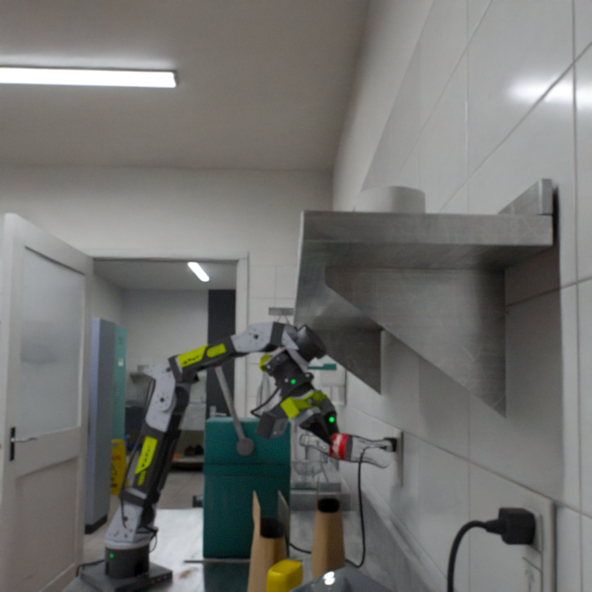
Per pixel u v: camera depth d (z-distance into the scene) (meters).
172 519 1.701
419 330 0.638
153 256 3.411
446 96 0.923
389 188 0.638
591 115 0.475
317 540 1.132
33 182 3.438
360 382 1.967
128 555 1.158
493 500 0.687
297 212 3.469
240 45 2.180
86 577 1.172
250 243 3.450
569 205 0.511
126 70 2.352
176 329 8.268
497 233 0.526
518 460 0.614
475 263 0.611
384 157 1.529
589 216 0.476
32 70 2.344
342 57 2.252
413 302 0.640
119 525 1.172
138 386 8.148
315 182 3.483
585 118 0.485
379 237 0.523
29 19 2.039
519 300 0.618
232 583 1.178
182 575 1.222
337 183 3.159
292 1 1.922
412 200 0.641
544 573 0.533
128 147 3.164
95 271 6.930
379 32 1.702
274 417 1.066
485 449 0.717
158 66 2.335
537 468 0.567
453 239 0.525
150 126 2.895
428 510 1.000
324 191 3.481
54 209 3.431
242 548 1.326
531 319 0.587
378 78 1.709
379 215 0.525
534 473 0.574
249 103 2.638
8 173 3.437
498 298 0.643
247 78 2.419
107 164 3.422
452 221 0.526
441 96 0.954
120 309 8.189
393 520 1.325
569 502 0.502
